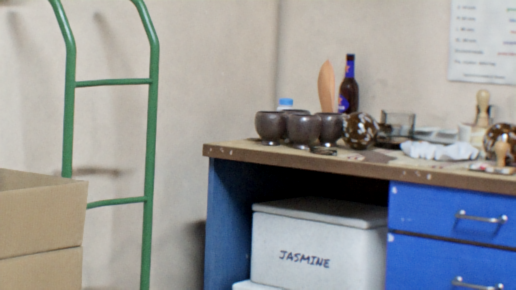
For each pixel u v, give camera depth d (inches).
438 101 157.46
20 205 107.39
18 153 135.95
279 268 147.26
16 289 108.47
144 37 149.71
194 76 157.33
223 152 144.42
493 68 153.10
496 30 152.67
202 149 146.05
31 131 137.12
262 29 167.20
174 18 153.54
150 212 137.64
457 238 129.53
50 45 138.21
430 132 151.09
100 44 144.14
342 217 142.08
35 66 136.78
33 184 117.51
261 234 148.62
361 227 140.32
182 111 156.13
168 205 155.57
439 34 156.97
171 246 156.65
